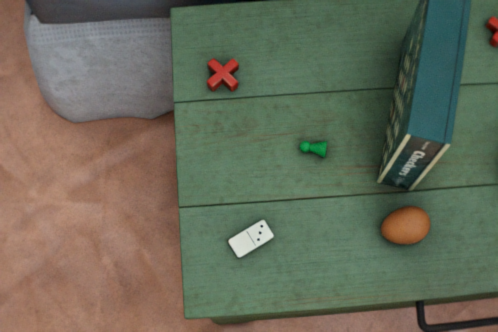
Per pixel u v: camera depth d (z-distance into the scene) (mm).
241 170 883
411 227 820
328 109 901
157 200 1337
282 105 903
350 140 891
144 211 1332
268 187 878
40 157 1359
